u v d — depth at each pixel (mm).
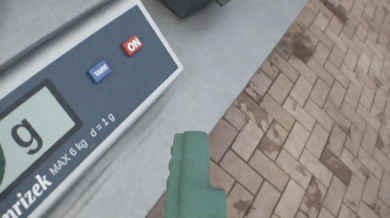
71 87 309
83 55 322
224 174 1506
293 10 652
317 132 1891
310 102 1979
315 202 1656
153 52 381
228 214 1423
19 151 269
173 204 86
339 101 2113
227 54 513
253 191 1530
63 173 292
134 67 361
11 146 265
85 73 321
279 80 1947
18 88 276
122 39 356
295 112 1885
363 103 2225
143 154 383
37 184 275
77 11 309
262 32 576
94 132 318
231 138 1611
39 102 286
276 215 1527
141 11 379
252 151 1632
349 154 1928
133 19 369
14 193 261
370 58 2553
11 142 265
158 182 375
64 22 298
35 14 288
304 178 1694
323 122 1950
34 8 291
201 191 89
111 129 331
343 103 2122
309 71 2113
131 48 356
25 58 288
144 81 367
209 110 451
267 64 1965
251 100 1779
